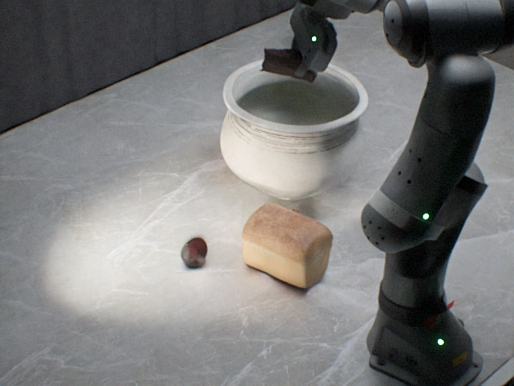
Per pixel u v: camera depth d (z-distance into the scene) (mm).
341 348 1989
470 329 2035
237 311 2067
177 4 2825
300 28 2175
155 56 2846
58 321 2030
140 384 1901
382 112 2678
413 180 1704
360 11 2002
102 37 2670
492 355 1977
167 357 1959
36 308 2058
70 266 2165
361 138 2302
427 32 1584
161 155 2500
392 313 1894
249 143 2223
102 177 2423
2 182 2399
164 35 2836
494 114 2685
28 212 2309
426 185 1698
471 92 1588
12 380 1897
